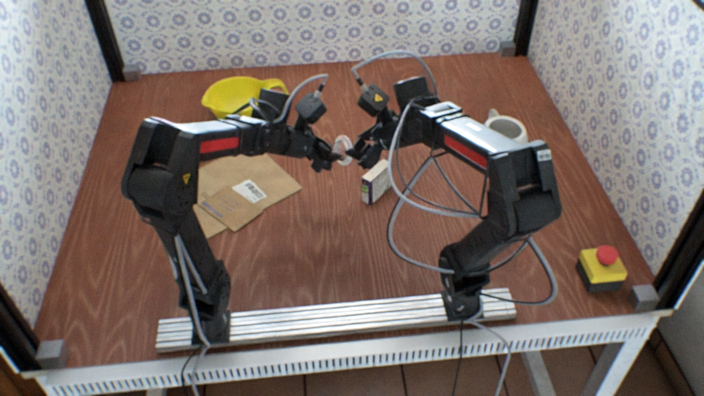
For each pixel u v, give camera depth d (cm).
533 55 179.1
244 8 168.0
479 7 175.5
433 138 100.1
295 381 208.5
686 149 110.2
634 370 210.7
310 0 168.5
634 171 128.5
